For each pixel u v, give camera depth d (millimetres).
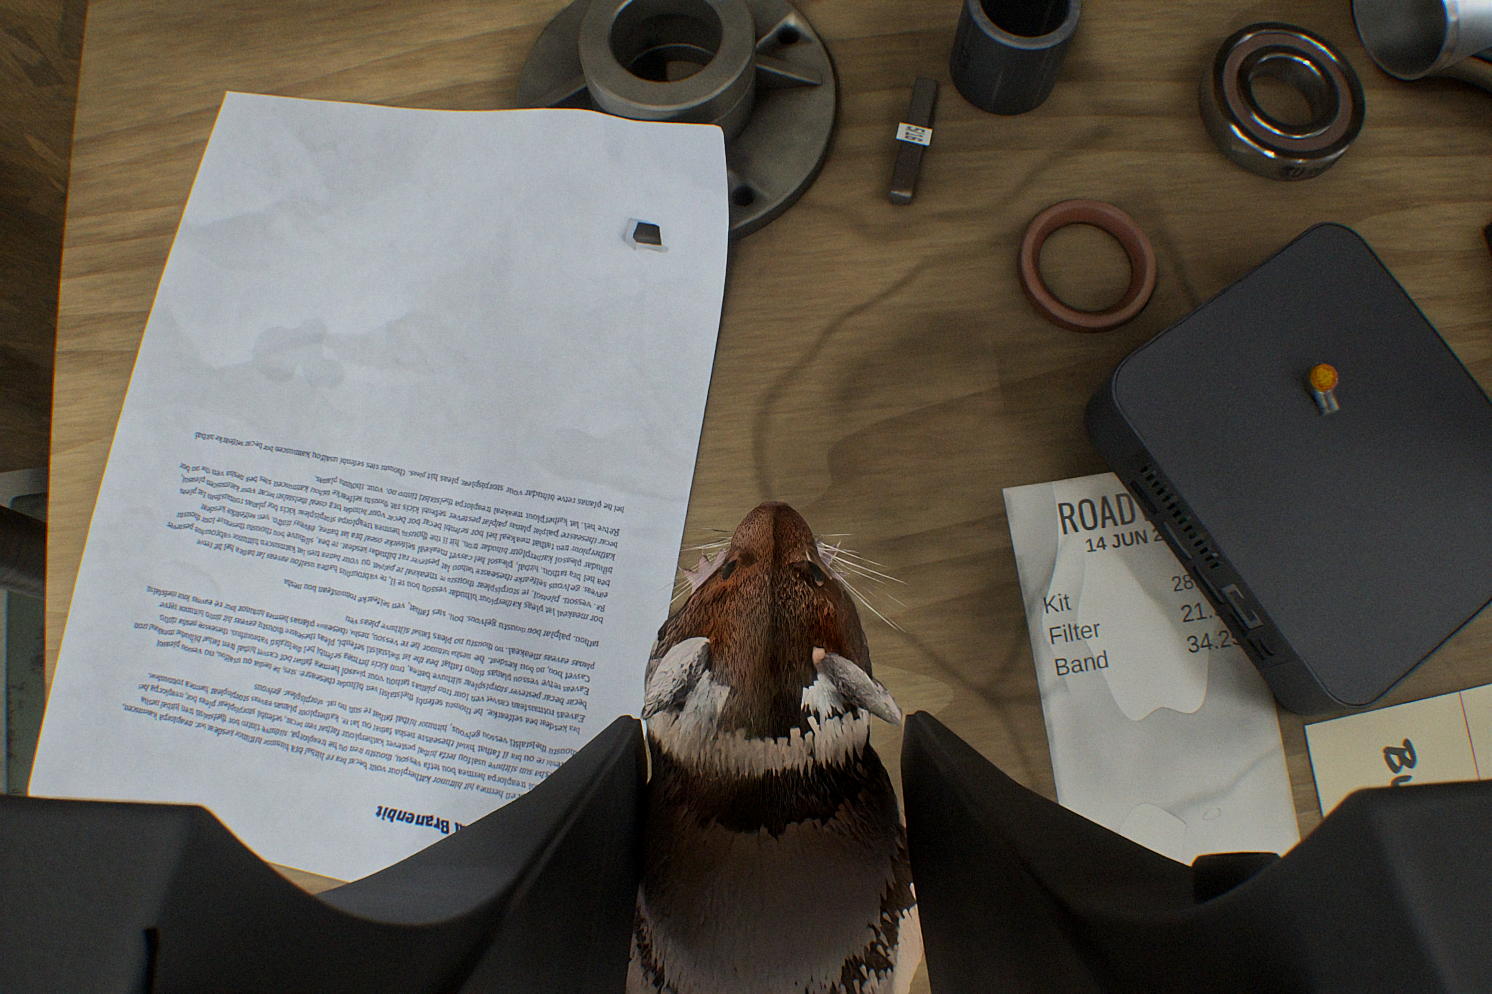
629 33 404
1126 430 364
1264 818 367
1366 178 417
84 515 399
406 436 401
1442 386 362
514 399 402
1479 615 380
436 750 378
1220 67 410
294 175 426
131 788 377
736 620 135
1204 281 408
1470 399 360
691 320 406
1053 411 399
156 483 400
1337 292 369
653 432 399
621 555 391
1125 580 385
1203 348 365
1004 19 421
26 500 1269
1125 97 425
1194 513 354
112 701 384
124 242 423
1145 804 369
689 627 141
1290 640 344
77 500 401
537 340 407
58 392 410
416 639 385
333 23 441
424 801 374
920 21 434
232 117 432
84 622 390
